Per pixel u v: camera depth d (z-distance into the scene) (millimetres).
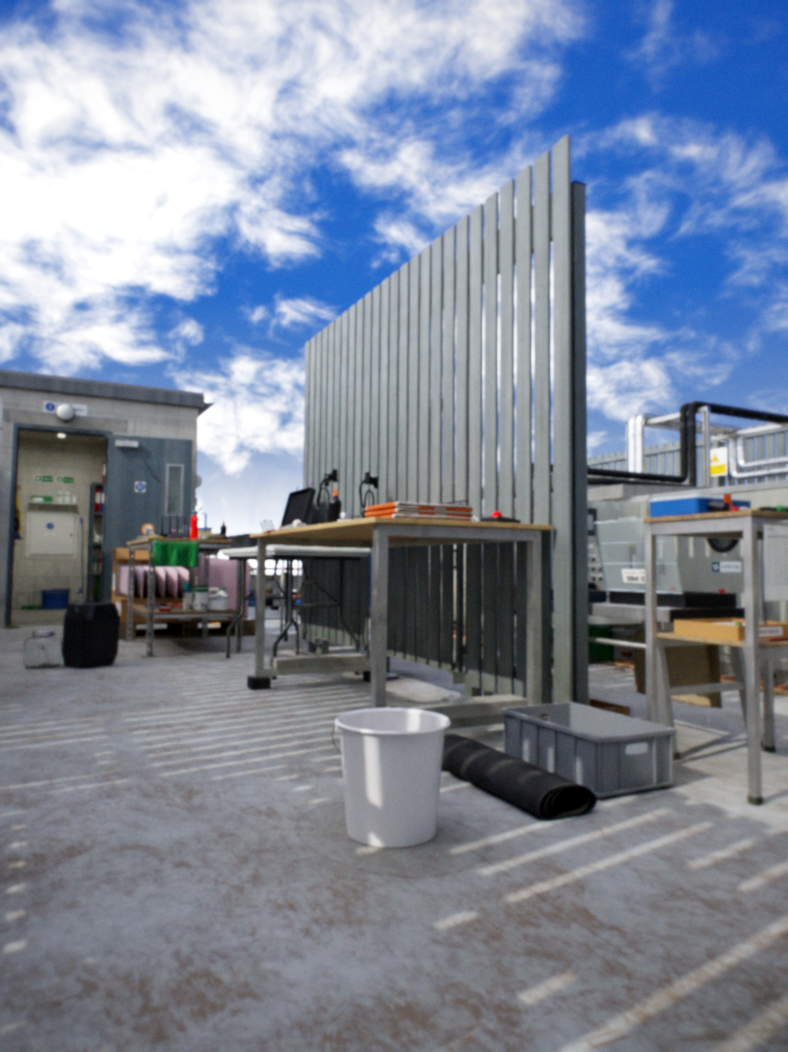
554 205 2853
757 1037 976
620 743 2010
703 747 2586
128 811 1841
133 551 6004
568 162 2794
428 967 1137
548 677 2779
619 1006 1041
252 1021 997
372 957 1165
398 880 1453
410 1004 1040
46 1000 1039
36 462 10255
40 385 7413
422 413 3762
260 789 2036
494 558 3130
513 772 1965
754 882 1464
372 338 4362
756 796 1946
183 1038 959
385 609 2466
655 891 1417
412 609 3778
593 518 4664
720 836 1717
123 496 7696
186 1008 1024
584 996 1065
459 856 1578
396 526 2500
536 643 2741
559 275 2809
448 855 1583
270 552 4035
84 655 4330
